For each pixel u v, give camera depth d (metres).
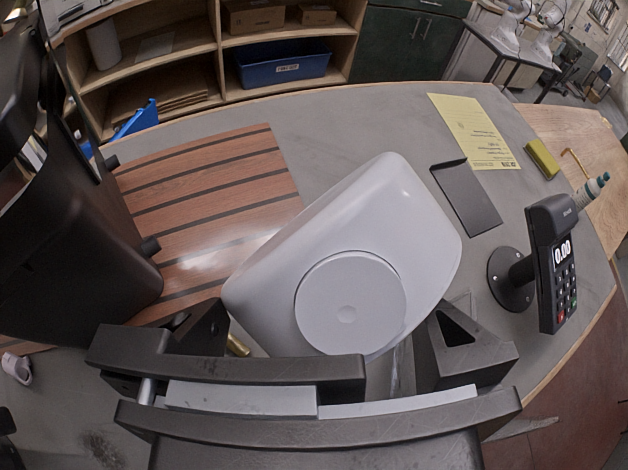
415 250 0.102
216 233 0.374
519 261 0.377
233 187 0.406
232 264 0.360
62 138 0.148
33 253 0.122
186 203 0.387
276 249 0.101
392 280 0.093
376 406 0.066
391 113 0.520
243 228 0.382
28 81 0.072
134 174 0.397
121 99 1.457
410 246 0.102
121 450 0.238
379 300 0.094
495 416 0.051
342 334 0.097
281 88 1.700
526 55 1.322
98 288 0.217
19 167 0.077
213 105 1.595
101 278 0.211
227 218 0.385
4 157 0.064
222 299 0.124
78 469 0.201
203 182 0.404
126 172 0.397
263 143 0.446
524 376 0.337
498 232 0.438
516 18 1.100
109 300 0.244
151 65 1.176
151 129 0.442
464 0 1.322
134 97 1.470
